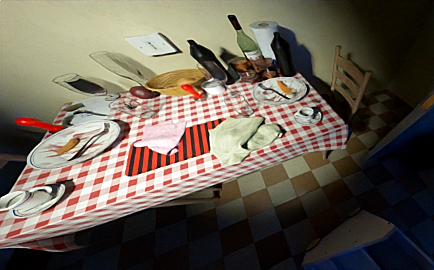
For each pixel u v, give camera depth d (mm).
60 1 431
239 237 938
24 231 366
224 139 502
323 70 1071
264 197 1079
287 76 736
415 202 1056
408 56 1275
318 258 648
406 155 1277
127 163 471
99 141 517
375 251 710
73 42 509
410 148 1318
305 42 830
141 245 916
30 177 447
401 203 1052
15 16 425
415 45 1176
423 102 432
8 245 384
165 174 451
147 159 479
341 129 573
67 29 480
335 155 1280
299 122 557
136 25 529
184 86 575
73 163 450
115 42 547
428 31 1049
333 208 1036
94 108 621
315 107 621
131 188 426
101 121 551
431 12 977
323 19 757
